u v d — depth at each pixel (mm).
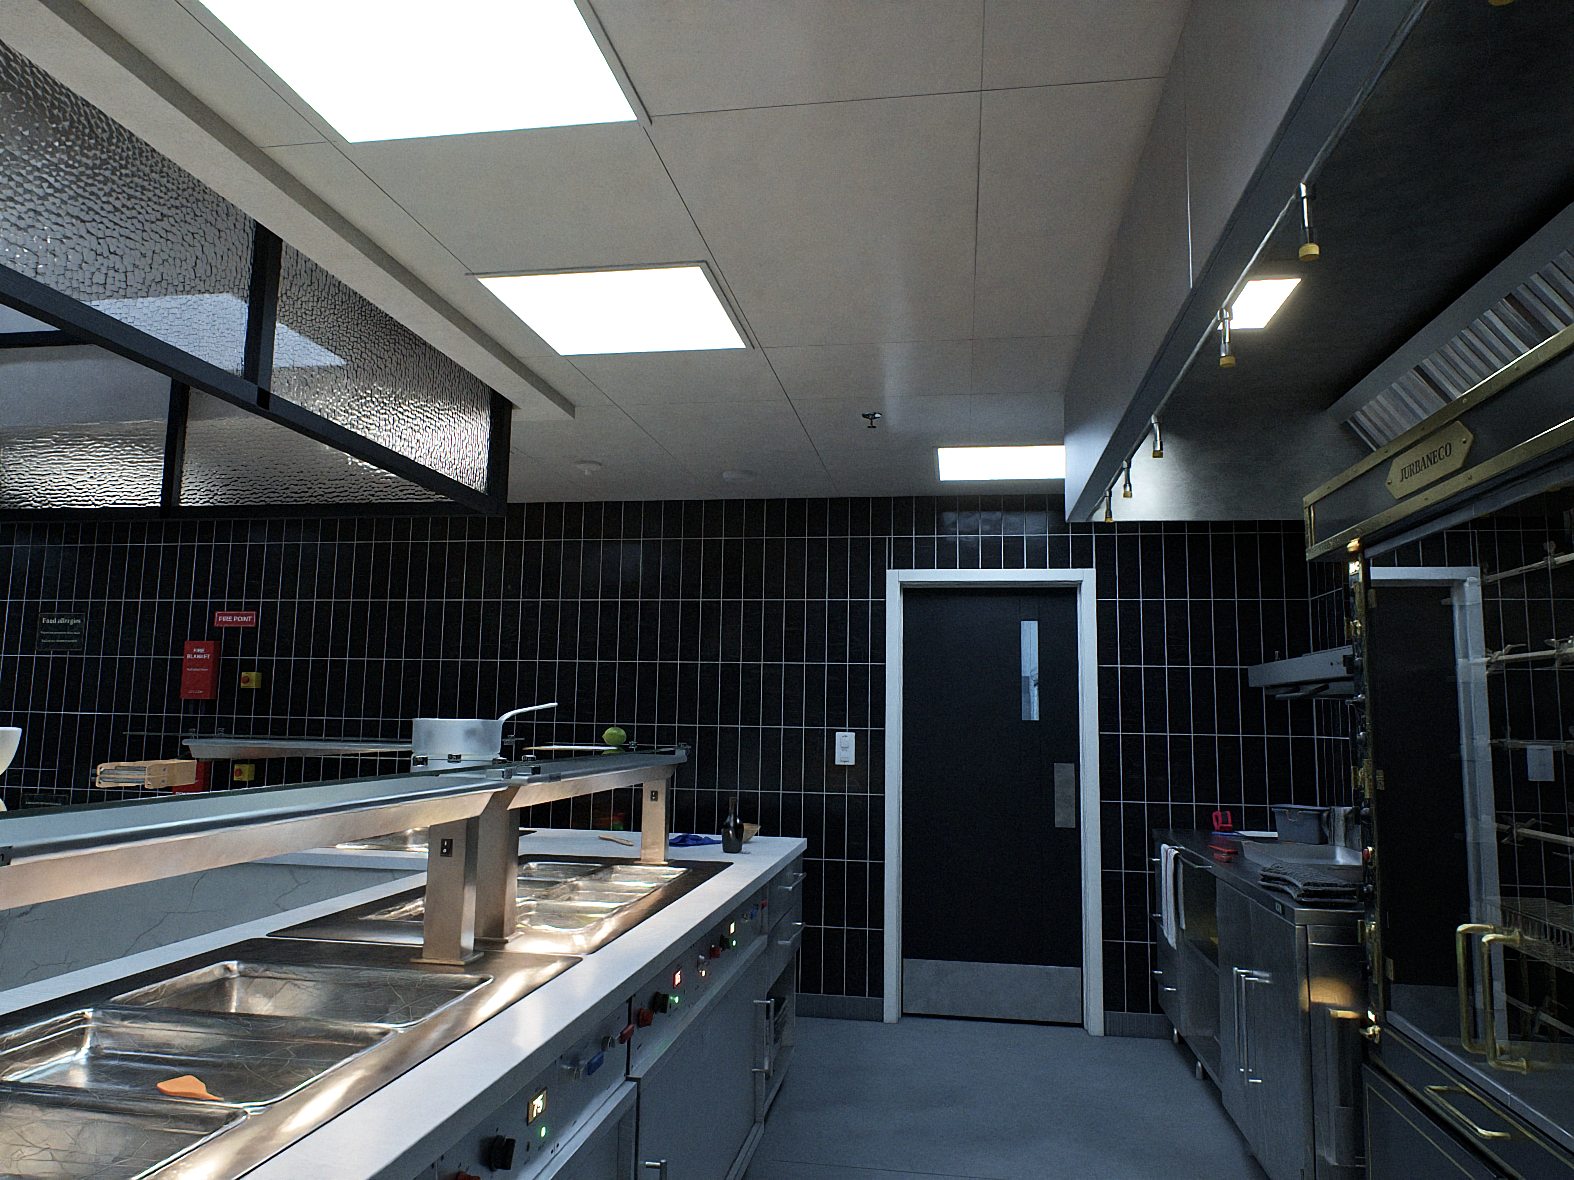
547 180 2119
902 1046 4444
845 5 1581
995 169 2047
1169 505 3375
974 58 1703
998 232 2312
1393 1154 2337
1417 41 1620
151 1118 1216
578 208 2235
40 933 3561
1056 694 4955
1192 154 1554
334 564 5523
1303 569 4745
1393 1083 2380
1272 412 3359
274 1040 1542
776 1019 3701
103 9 1615
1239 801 4669
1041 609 5014
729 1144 2878
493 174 2099
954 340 2977
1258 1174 3228
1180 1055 4380
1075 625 4979
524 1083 1432
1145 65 1712
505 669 5299
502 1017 1617
